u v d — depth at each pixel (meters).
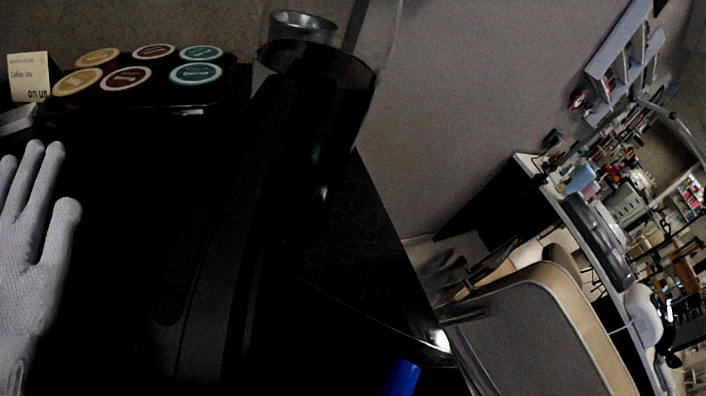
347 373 0.098
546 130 0.832
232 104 0.201
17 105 0.081
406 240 1.216
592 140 1.343
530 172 0.790
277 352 0.094
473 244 1.497
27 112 0.079
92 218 0.087
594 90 0.715
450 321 0.534
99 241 0.083
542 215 1.156
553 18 0.369
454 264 1.322
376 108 0.441
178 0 0.175
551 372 0.299
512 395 0.409
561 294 0.296
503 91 0.530
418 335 0.124
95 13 0.126
